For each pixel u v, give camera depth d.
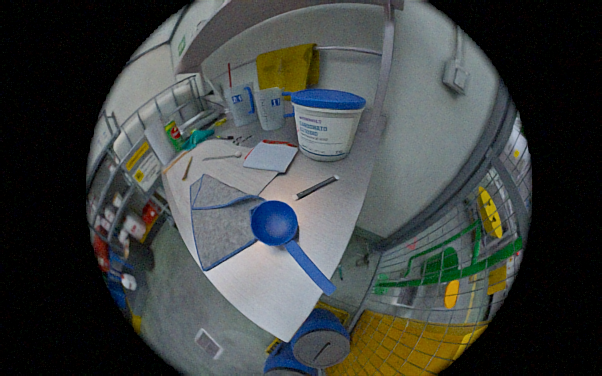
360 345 0.323
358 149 0.354
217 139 0.427
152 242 0.810
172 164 0.343
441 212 0.359
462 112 0.147
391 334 0.242
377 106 0.303
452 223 1.020
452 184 0.310
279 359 0.228
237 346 0.389
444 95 0.164
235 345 0.391
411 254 0.905
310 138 0.268
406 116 0.310
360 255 0.966
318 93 0.245
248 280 0.154
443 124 0.232
